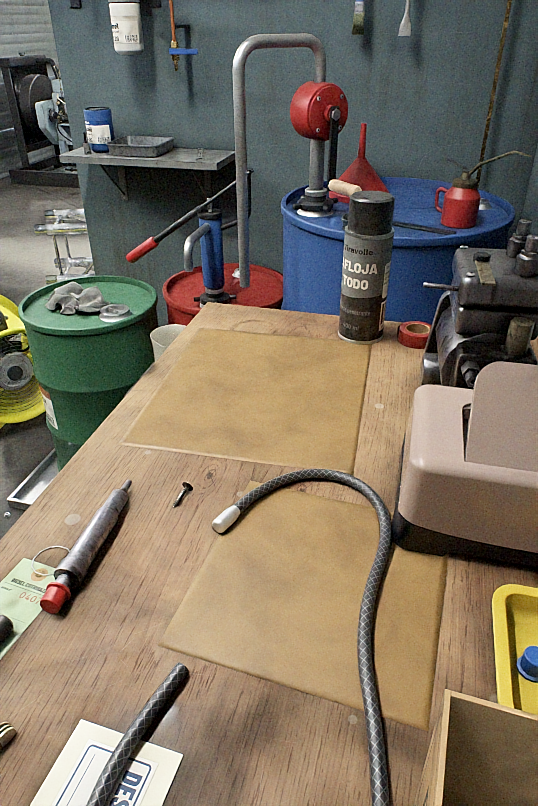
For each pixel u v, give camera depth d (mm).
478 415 483
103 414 1737
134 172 1950
